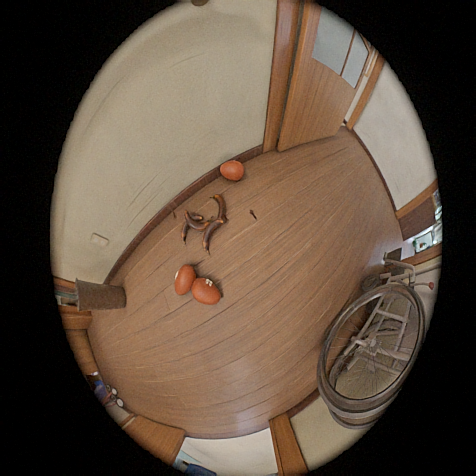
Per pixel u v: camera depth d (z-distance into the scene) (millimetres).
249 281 543
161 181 443
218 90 284
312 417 186
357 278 526
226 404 357
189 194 626
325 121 607
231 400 369
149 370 363
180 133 342
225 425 287
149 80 105
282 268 556
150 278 531
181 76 168
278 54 191
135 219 452
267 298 524
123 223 391
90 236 195
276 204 633
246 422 304
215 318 500
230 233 595
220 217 583
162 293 516
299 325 487
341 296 508
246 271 554
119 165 216
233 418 317
